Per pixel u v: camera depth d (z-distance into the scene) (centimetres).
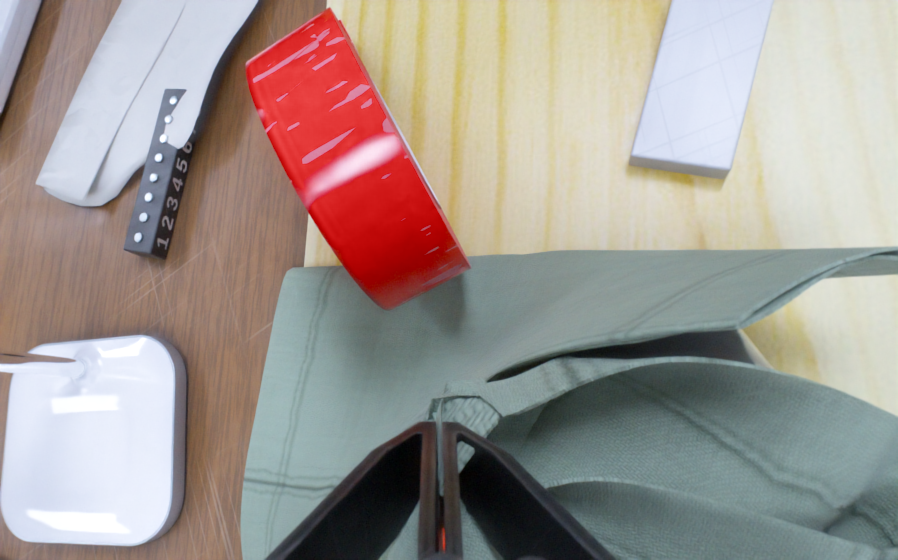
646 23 22.3
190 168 28.3
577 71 22.8
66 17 33.3
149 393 25.2
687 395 10.6
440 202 23.6
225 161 27.7
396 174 15.4
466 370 19.1
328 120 15.4
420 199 15.6
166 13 30.5
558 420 12.0
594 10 23.0
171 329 26.9
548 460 11.9
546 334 13.4
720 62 20.2
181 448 25.1
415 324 22.7
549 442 12.0
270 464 23.8
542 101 23.0
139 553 25.3
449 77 24.5
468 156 23.6
